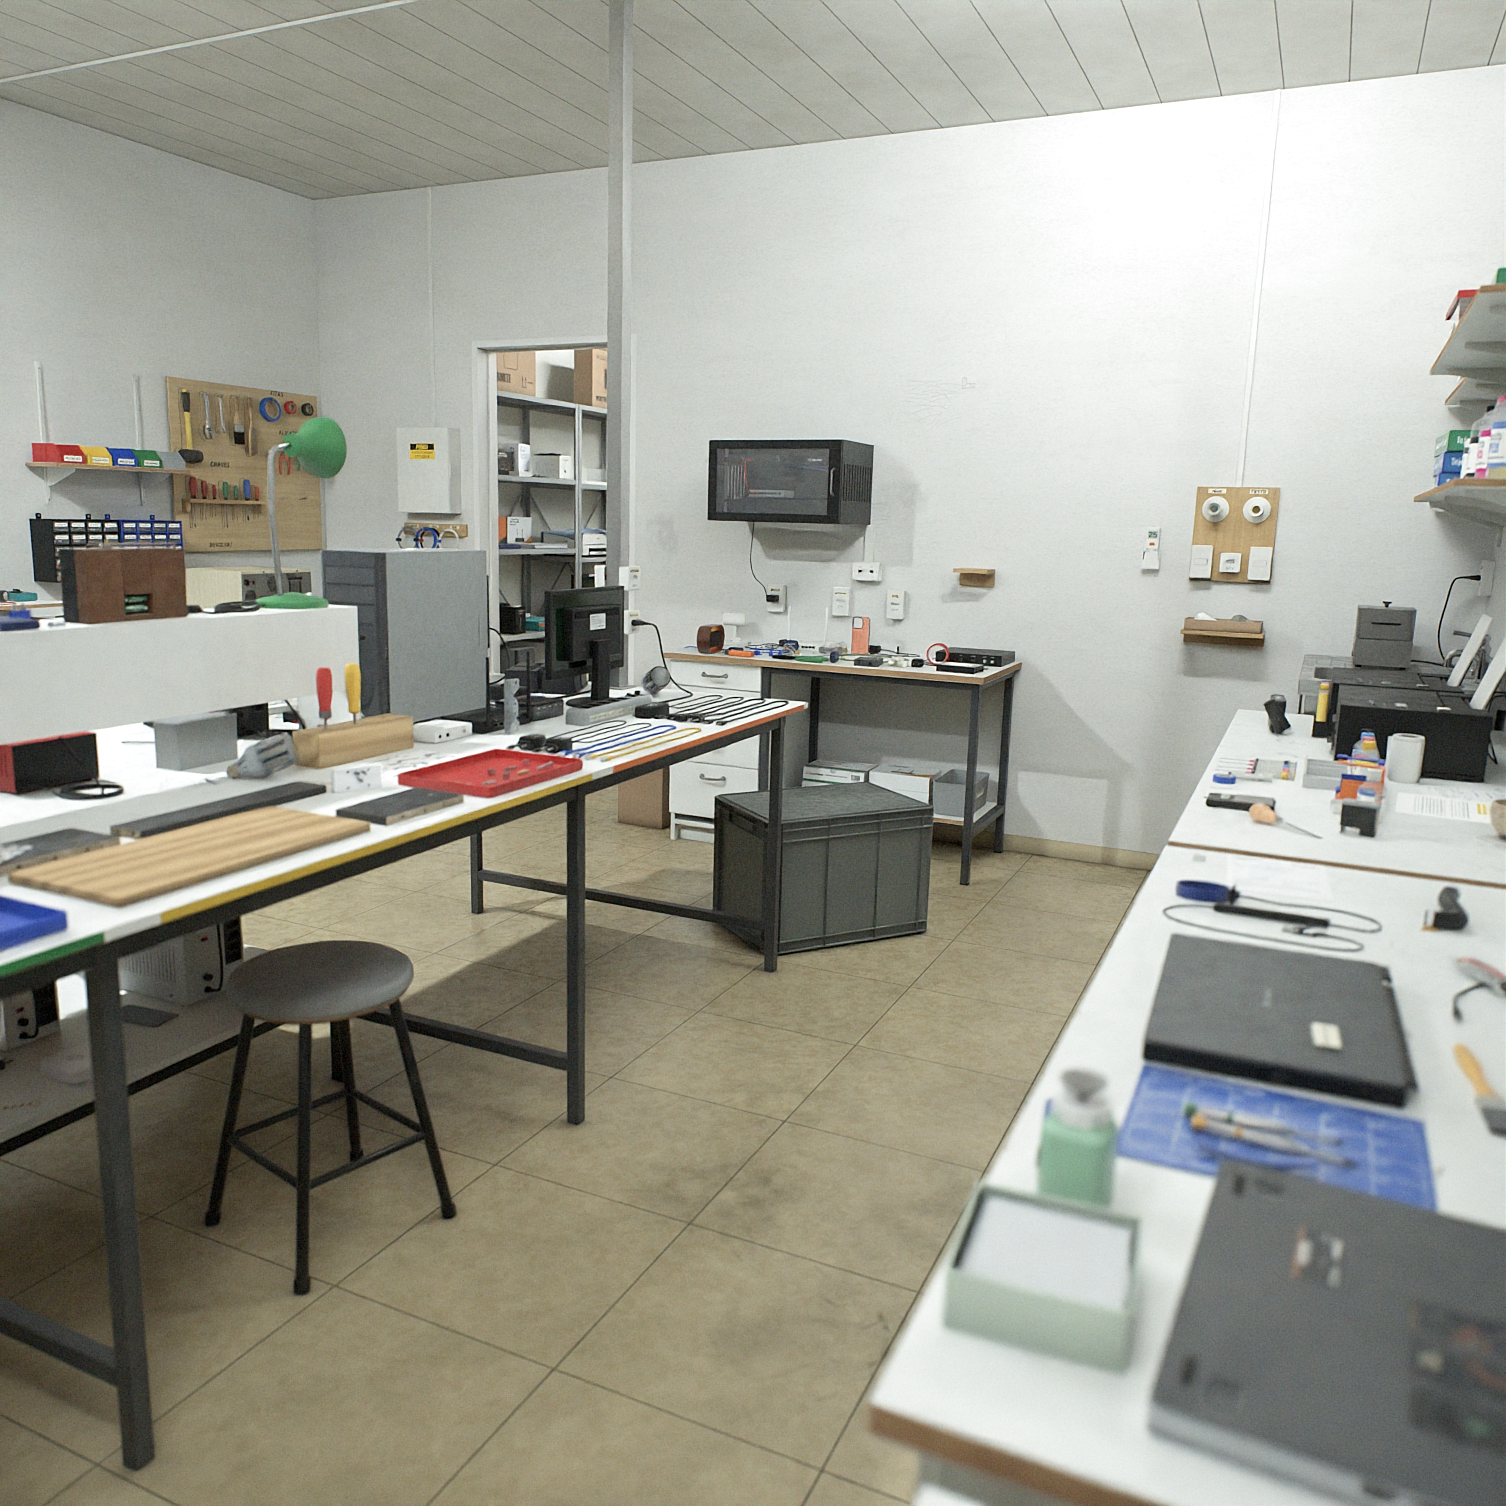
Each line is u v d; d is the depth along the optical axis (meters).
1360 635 4.025
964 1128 2.685
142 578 2.218
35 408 4.829
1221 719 4.555
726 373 5.195
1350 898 1.807
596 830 5.136
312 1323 1.987
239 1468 1.684
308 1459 1.703
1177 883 1.797
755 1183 2.440
